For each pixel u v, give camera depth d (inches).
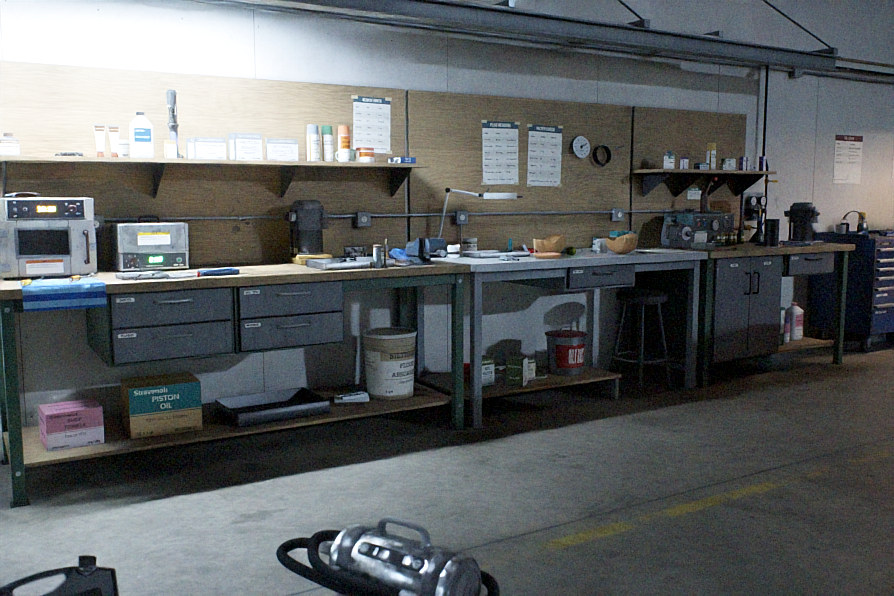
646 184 236.32
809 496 140.46
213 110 172.92
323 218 181.51
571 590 107.27
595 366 236.69
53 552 118.58
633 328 240.27
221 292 149.34
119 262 156.22
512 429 180.91
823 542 121.85
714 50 217.60
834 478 149.33
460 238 206.39
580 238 227.82
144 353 143.46
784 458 160.74
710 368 244.00
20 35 153.95
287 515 132.44
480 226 210.42
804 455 162.55
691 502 137.87
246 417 160.40
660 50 208.76
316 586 108.40
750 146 260.83
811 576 110.99
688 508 135.24
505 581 109.80
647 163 237.81
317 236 177.80
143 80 165.18
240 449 166.77
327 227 178.30
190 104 170.39
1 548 119.87
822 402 203.94
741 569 113.15
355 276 161.82
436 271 171.22
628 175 234.52
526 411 195.90
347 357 195.79
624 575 111.47
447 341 209.95
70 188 160.35
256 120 177.85
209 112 172.54
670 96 240.88
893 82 294.40
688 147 245.65
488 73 207.85
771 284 228.35
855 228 293.90
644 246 235.68
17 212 141.74
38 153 156.84
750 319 225.30
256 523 129.21
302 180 184.62
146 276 145.06
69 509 134.84
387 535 99.38
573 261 189.65
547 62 216.89
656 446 168.57
